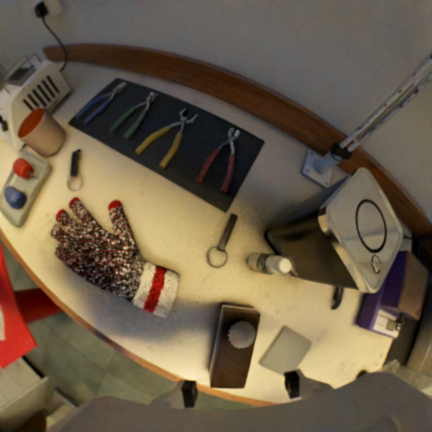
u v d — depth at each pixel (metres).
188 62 0.270
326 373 0.222
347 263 0.126
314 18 0.127
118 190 0.258
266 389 0.208
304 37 0.161
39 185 0.229
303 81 0.229
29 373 0.541
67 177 0.251
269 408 0.060
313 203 0.180
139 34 0.241
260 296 0.247
